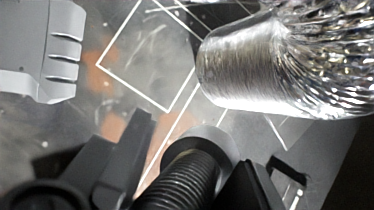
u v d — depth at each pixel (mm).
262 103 296
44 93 290
